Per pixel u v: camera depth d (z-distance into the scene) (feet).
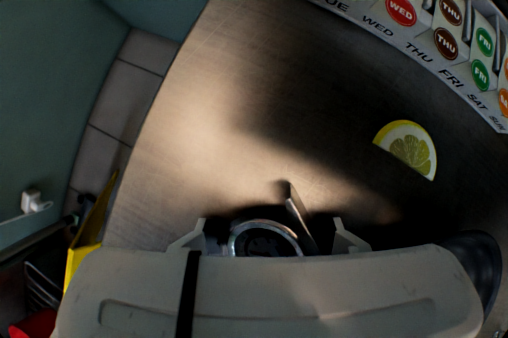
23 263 2.418
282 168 0.598
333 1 0.506
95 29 2.457
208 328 0.301
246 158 0.595
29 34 1.499
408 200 0.608
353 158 0.597
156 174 0.598
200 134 0.589
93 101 3.240
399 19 0.394
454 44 0.397
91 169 3.393
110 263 0.391
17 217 2.144
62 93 2.471
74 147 3.236
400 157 0.578
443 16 0.391
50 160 2.742
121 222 0.610
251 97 0.582
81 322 0.268
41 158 2.527
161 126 0.587
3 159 1.808
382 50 0.569
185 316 0.282
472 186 0.607
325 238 0.527
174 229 0.611
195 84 0.578
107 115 3.318
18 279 2.302
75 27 2.098
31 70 1.777
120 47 3.211
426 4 0.379
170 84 0.577
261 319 0.312
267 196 0.604
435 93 0.580
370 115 0.586
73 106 2.815
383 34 0.537
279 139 0.591
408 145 0.575
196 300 0.336
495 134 0.591
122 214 0.607
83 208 3.316
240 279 0.374
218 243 0.550
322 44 0.569
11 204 2.114
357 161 0.597
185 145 0.591
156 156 0.594
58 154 2.887
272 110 0.585
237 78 0.577
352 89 0.580
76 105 2.873
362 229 0.614
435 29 0.397
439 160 0.598
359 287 0.341
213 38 0.567
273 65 0.574
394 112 0.586
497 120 0.525
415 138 0.574
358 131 0.590
